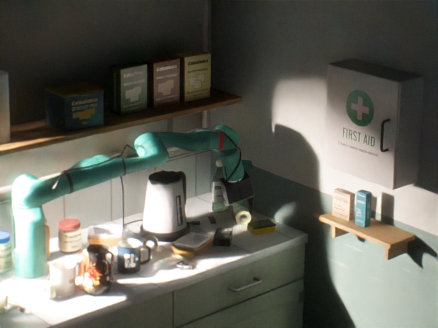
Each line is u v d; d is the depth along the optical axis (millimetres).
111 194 4001
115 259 3700
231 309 3774
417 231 3579
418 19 3434
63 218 3873
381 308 3757
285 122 3964
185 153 4222
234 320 3796
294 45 3866
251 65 4052
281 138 3994
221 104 4009
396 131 3409
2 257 3560
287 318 3985
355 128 3532
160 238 3842
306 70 3841
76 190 3503
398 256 3659
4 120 3442
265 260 3845
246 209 4178
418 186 3545
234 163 3866
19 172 3720
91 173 3502
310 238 3965
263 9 3955
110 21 3855
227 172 3885
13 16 3582
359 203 3625
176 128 4170
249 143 4131
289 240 3900
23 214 3474
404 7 3468
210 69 4037
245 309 3824
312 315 4023
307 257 3993
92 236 3774
